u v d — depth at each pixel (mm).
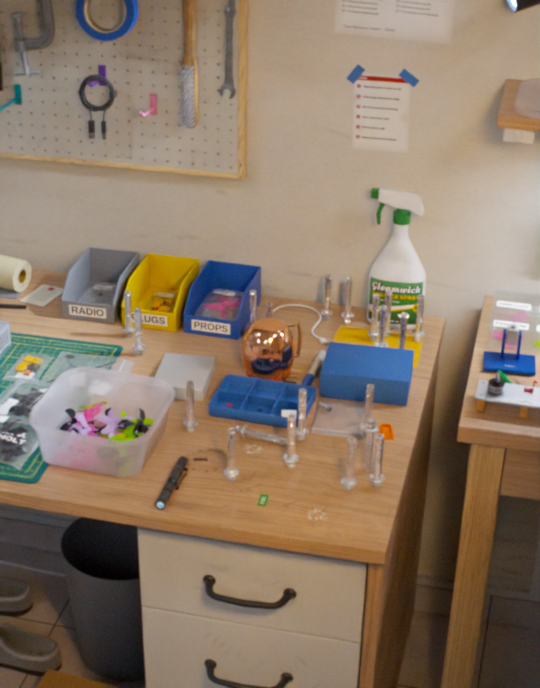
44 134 2489
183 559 2003
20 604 2807
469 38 2236
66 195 2572
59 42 2388
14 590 2867
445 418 2625
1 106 2480
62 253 2640
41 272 2632
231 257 2557
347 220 2462
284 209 2480
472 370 2196
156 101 2399
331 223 2472
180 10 2305
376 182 2410
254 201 2486
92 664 2659
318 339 2406
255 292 2364
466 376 2567
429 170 2375
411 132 2347
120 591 2505
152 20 2331
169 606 2058
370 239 2470
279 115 2389
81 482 1995
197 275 2523
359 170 2406
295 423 2003
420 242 2450
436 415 2626
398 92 2314
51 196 2581
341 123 2369
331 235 2485
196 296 2458
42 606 2855
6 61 2431
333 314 2493
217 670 2105
